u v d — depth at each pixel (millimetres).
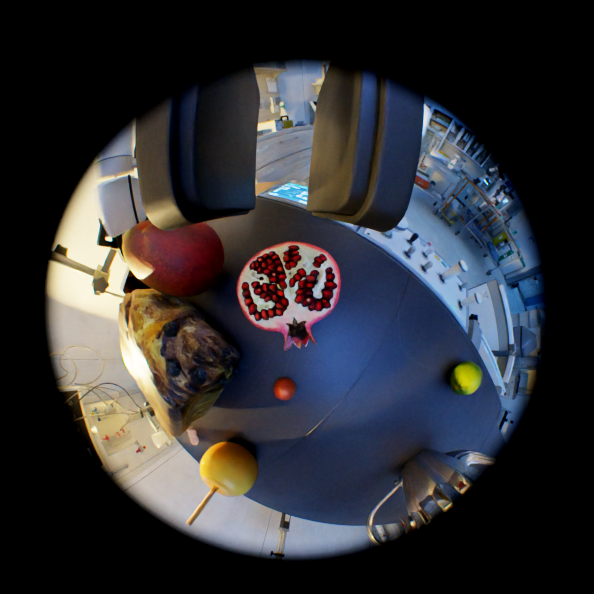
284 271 113
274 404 136
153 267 72
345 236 174
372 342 140
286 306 105
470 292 431
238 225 200
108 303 366
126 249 51
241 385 144
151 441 425
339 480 93
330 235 176
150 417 238
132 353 73
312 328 151
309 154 722
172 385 58
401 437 102
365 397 127
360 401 127
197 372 75
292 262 109
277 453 118
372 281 155
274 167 651
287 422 129
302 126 431
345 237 174
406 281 151
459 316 180
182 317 99
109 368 403
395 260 165
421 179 949
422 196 1276
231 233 197
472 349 107
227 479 56
